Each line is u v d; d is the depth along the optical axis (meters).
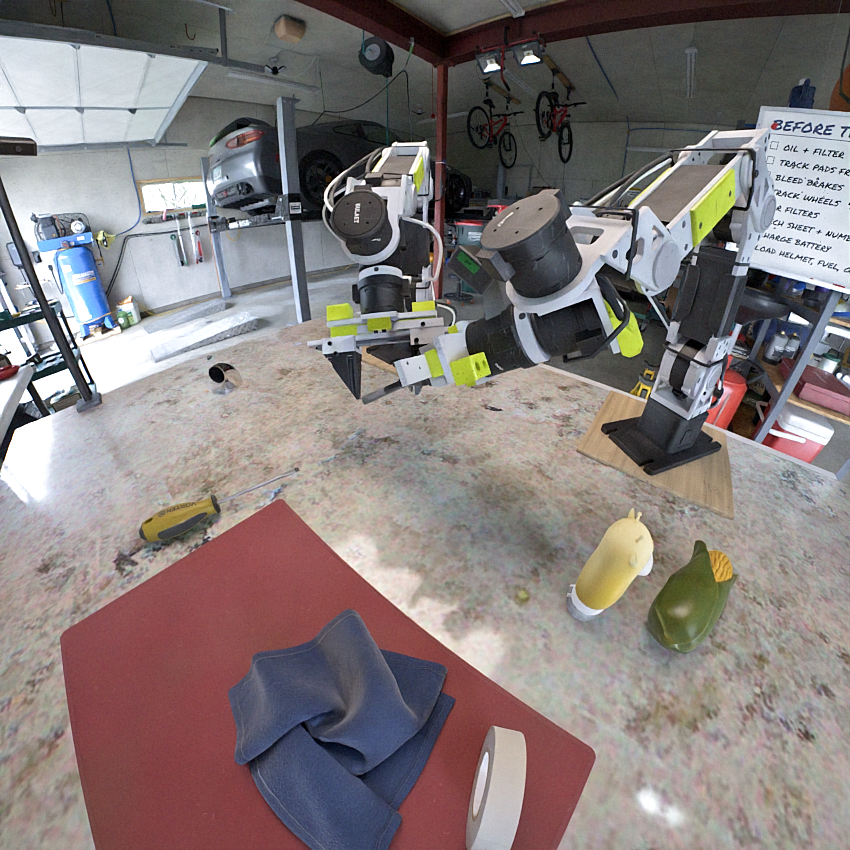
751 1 1.190
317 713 0.172
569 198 5.795
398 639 0.253
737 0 1.234
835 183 0.684
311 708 0.173
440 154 3.408
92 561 0.279
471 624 0.269
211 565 0.300
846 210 0.693
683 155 0.257
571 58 2.810
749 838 0.105
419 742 0.180
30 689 0.160
